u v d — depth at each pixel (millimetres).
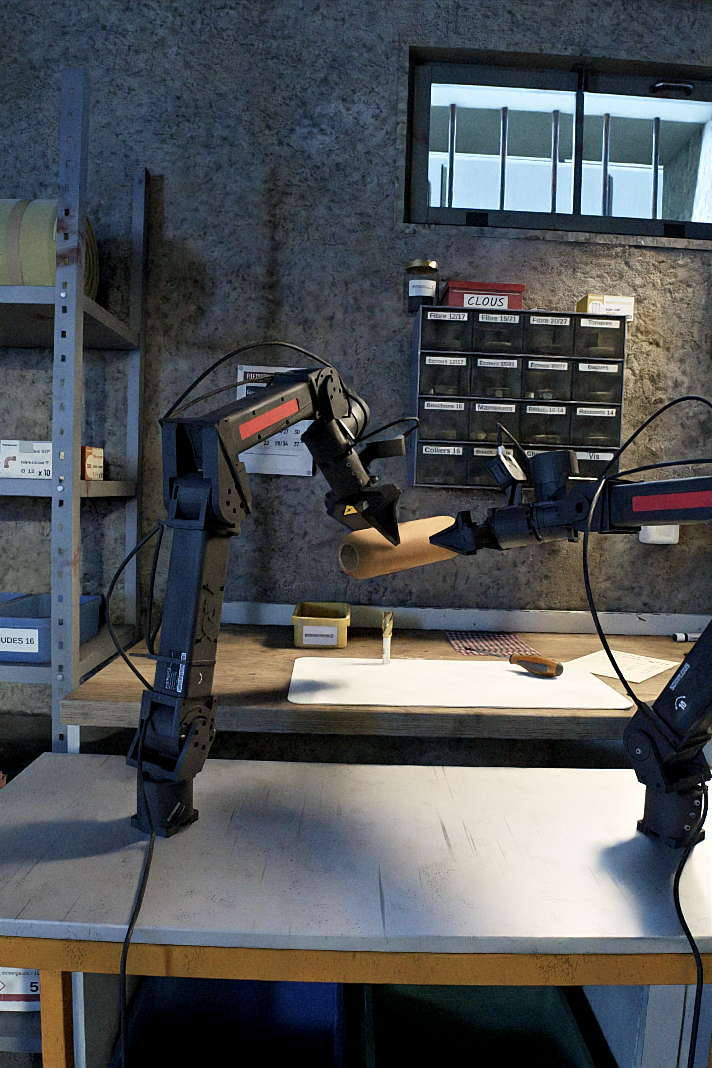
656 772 749
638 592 1594
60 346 1137
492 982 592
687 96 1554
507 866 704
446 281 1539
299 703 997
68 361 1139
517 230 1534
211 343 1543
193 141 1509
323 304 1540
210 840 737
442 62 1562
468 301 1410
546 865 707
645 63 1524
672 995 1050
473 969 591
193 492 775
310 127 1523
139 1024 1211
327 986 1317
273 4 1503
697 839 758
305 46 1509
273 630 1504
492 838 762
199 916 603
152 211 1522
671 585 1596
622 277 1546
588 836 771
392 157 1526
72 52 1497
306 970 589
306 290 1534
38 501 1560
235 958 588
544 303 1547
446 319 1384
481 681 1139
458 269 1540
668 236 1568
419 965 590
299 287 1532
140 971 588
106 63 1497
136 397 1533
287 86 1515
